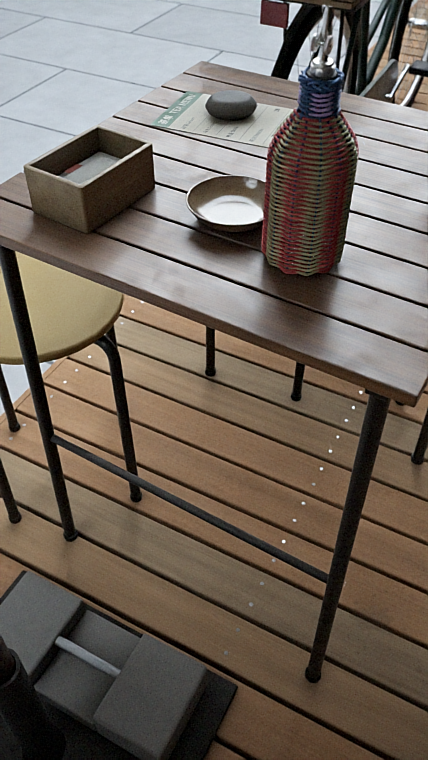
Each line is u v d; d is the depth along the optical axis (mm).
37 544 1303
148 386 1604
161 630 1182
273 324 661
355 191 840
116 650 1110
